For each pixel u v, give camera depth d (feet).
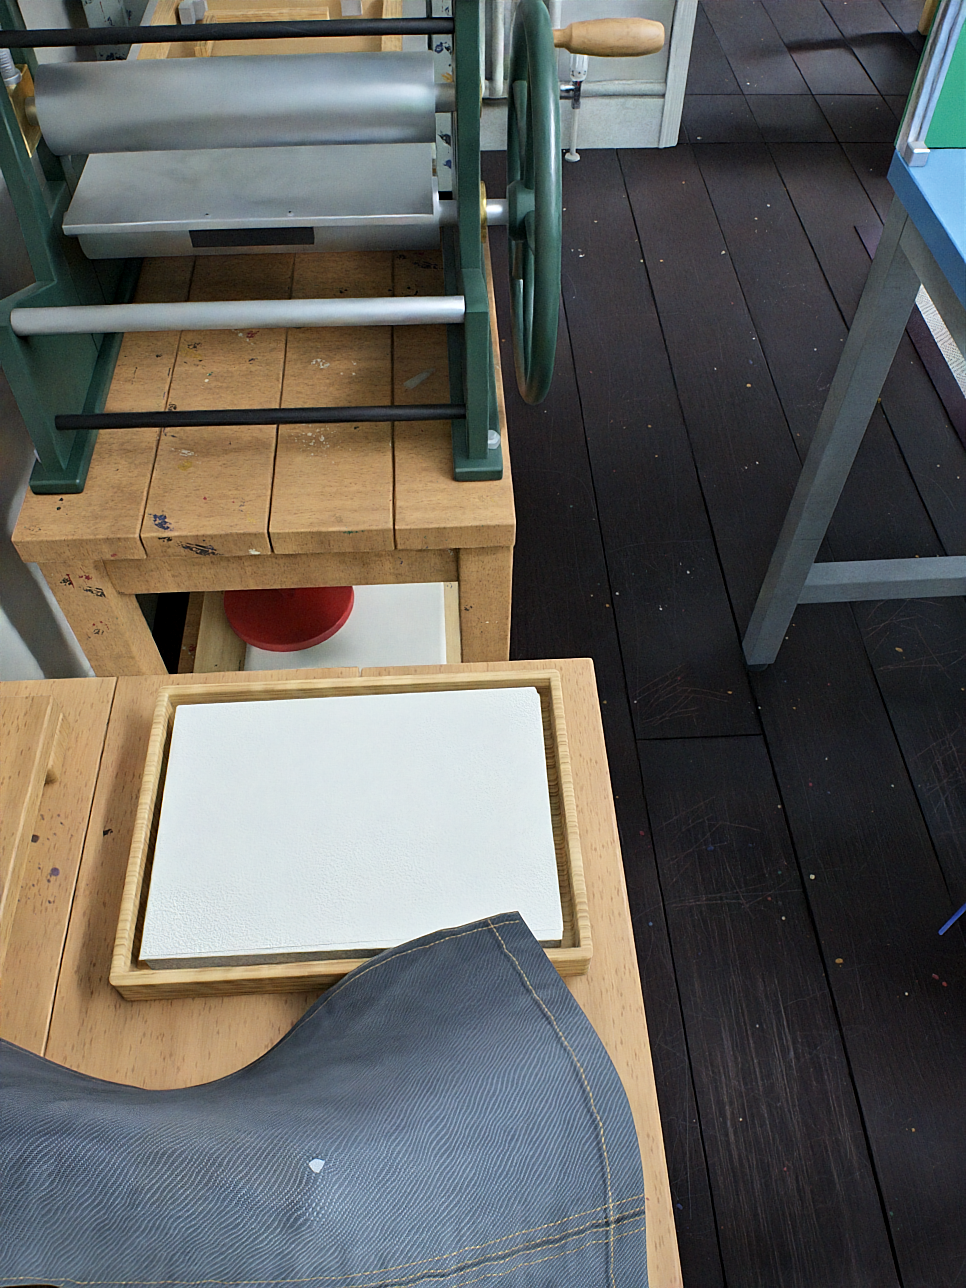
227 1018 1.661
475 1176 1.269
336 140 3.179
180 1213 1.168
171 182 3.336
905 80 10.028
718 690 5.569
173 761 1.859
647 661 5.683
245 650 4.974
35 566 4.337
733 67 10.117
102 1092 1.455
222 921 1.678
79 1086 1.453
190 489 3.408
